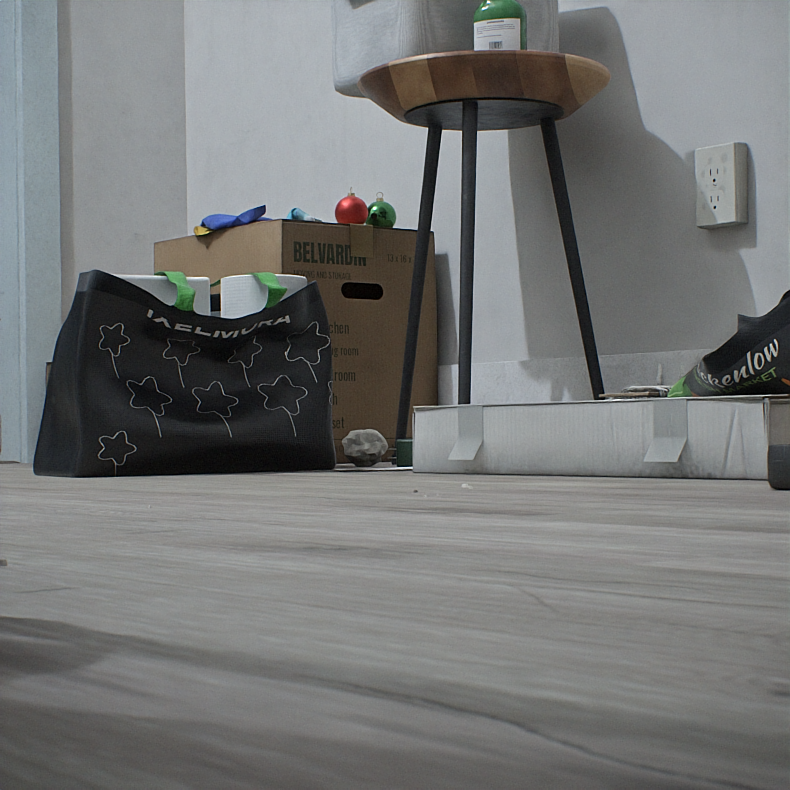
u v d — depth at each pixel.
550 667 0.402
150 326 2.154
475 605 0.542
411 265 2.741
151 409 2.142
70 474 2.125
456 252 2.777
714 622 0.485
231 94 3.322
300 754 0.300
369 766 0.289
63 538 0.919
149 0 3.410
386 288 2.703
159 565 0.724
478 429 1.946
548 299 2.602
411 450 2.309
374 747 0.306
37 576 0.681
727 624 0.480
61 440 2.212
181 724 0.333
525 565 0.691
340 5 2.456
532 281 2.631
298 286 2.298
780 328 1.859
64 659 0.431
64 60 3.278
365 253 2.676
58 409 2.230
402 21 2.317
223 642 0.459
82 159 3.298
